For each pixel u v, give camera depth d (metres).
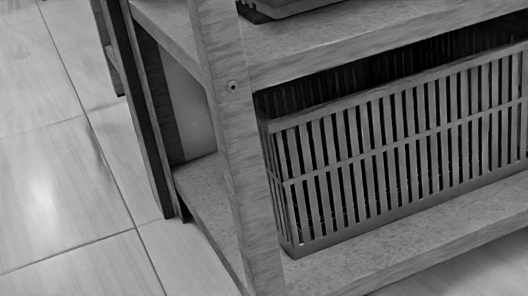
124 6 0.993
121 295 0.991
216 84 0.618
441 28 0.696
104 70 1.957
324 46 0.650
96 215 1.211
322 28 0.693
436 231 0.843
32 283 1.054
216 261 1.028
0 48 2.369
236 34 0.607
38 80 1.972
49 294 1.021
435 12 0.686
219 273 1.000
